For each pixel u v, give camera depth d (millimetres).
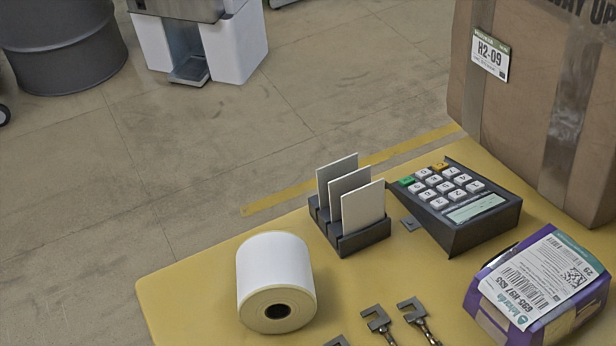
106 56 2452
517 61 751
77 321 1635
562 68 689
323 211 790
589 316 662
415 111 2154
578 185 744
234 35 2234
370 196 735
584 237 764
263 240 691
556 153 755
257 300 654
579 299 624
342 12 2717
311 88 2317
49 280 1747
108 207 1943
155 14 2239
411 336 685
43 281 1747
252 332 707
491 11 761
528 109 768
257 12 2367
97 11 2354
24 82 2440
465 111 901
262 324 684
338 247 771
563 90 701
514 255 672
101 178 2048
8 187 2059
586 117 687
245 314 668
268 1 2779
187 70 2426
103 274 1744
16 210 1973
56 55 2320
